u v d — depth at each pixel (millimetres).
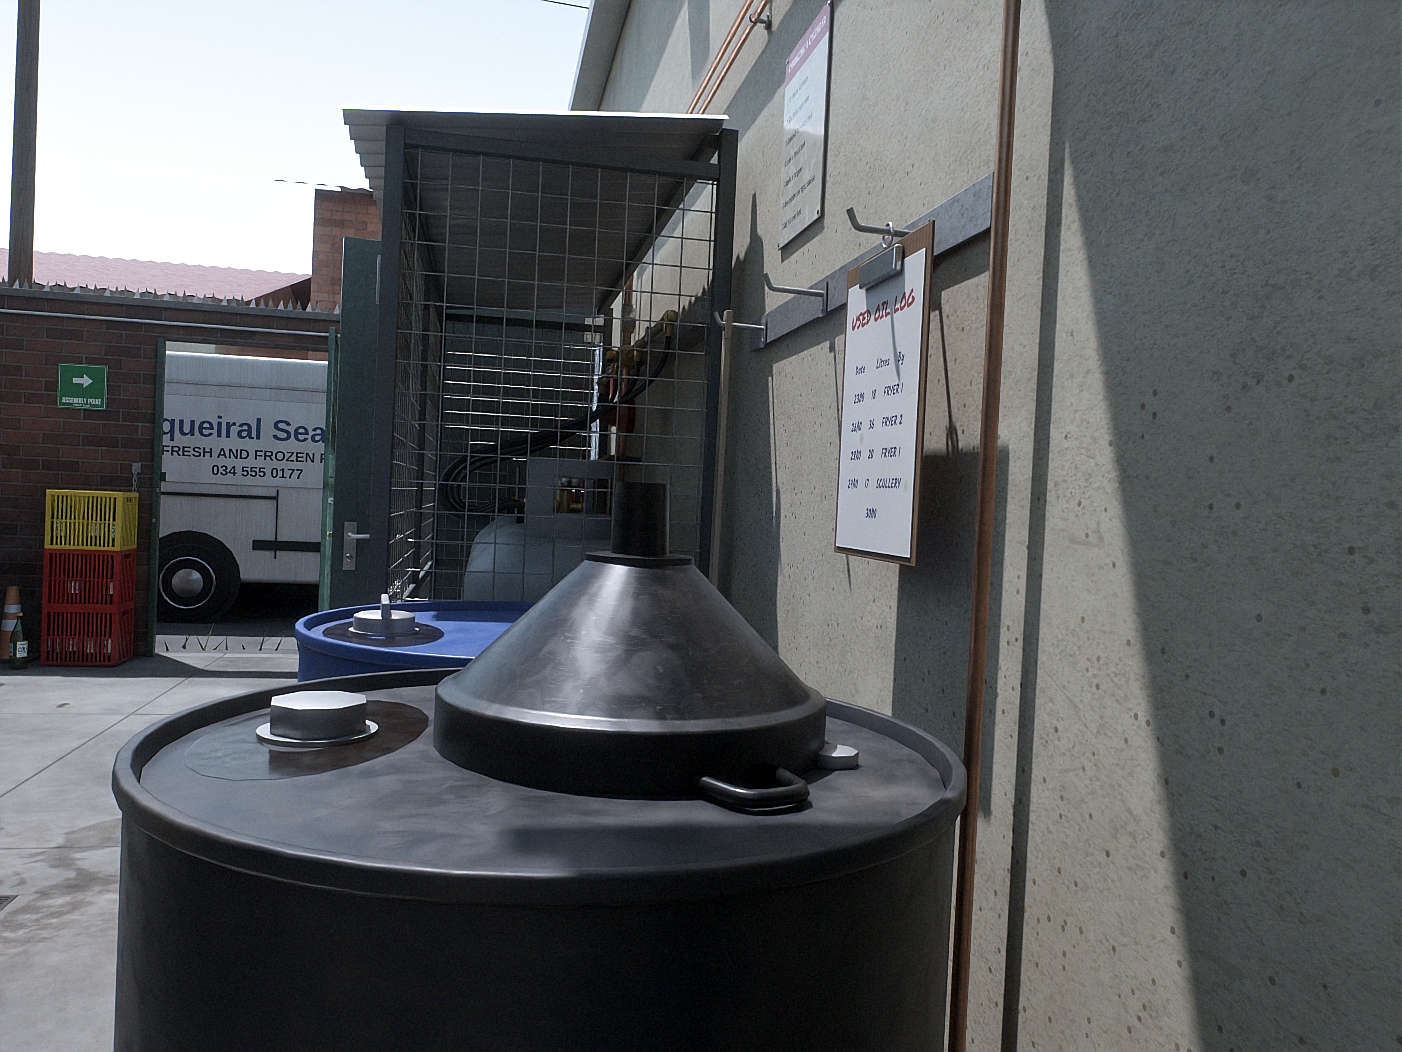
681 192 2118
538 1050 487
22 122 9565
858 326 1109
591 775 657
